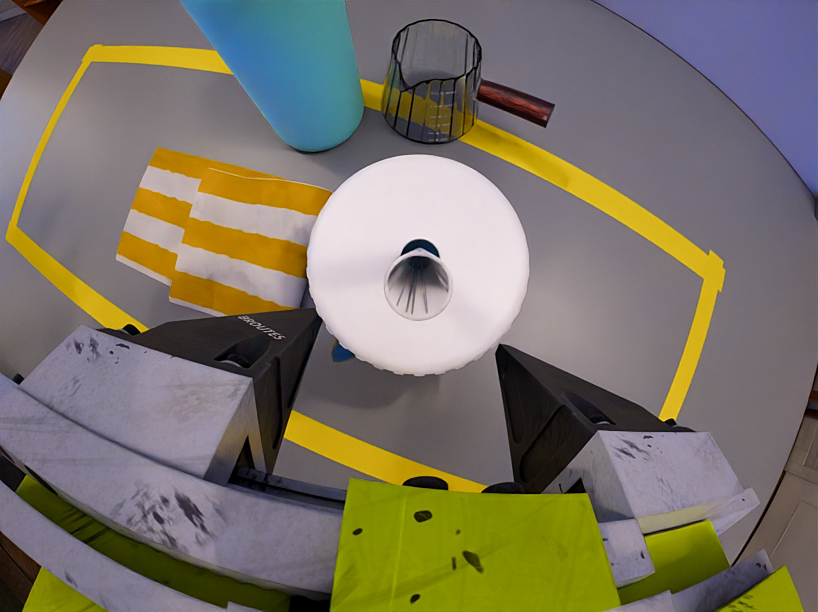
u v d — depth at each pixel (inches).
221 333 2.78
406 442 9.31
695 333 9.40
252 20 3.76
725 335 9.43
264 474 2.06
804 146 7.91
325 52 5.35
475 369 9.34
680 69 9.46
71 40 9.20
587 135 9.39
